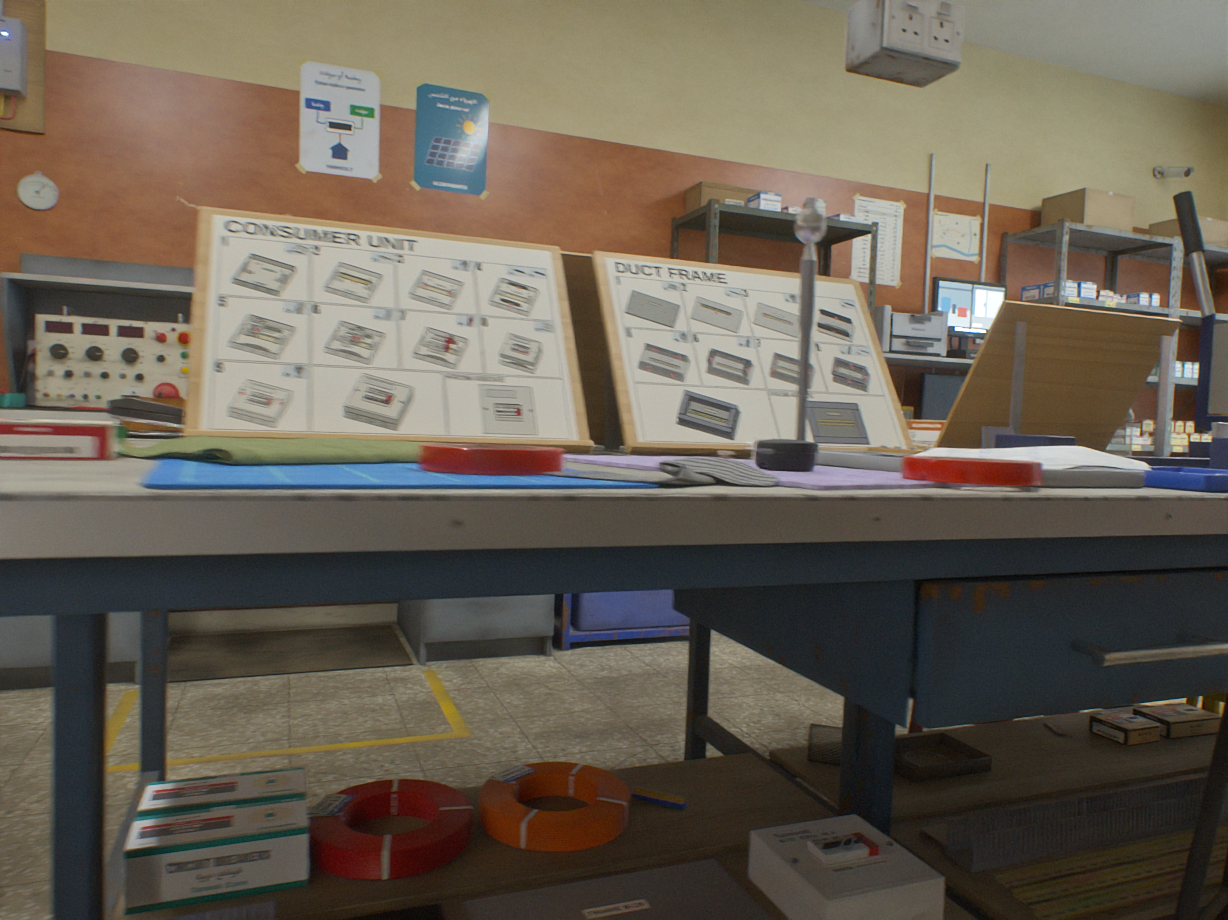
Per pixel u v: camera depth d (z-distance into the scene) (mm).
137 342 2821
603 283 1186
